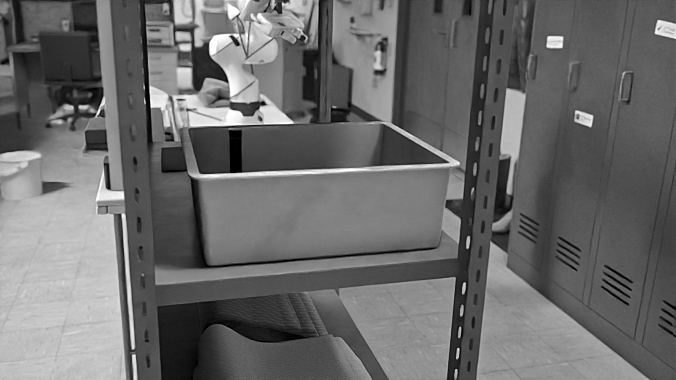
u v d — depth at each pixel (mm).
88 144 987
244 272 906
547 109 2827
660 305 2241
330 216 939
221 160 1184
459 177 4795
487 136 884
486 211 919
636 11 2278
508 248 3209
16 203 3969
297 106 6810
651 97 2231
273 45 2420
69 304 2738
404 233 982
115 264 3143
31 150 5233
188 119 2862
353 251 969
